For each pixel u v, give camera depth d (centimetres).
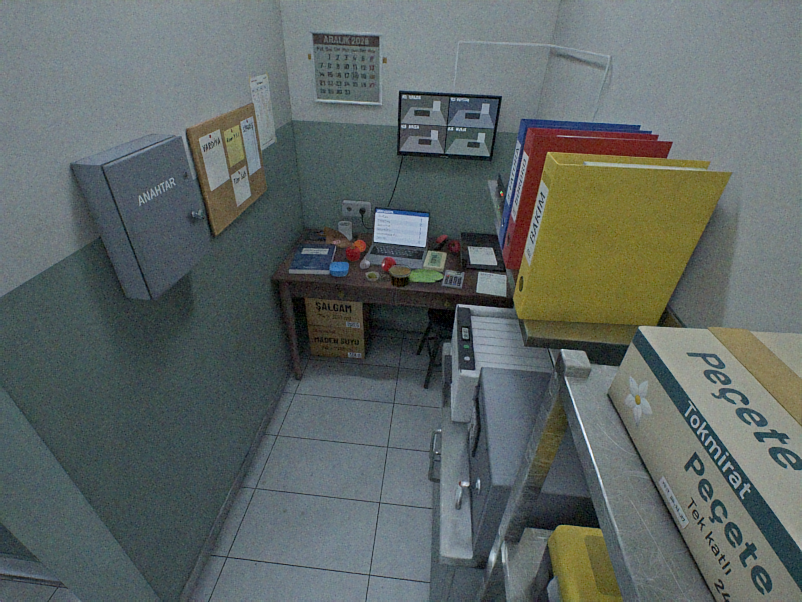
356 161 232.1
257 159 179.3
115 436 110.3
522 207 92.2
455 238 252.9
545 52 194.0
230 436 179.9
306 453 209.5
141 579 128.9
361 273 213.7
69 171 89.7
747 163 65.4
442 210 243.5
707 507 33.9
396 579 163.5
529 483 67.5
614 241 73.4
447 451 121.6
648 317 82.6
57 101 85.5
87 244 96.0
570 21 165.8
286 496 190.3
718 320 68.9
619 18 118.8
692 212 69.8
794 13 58.9
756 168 63.5
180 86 125.3
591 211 70.4
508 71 199.9
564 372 53.2
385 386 250.1
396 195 241.0
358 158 231.0
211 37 139.6
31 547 123.0
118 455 112.0
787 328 55.8
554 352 128.4
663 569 34.6
